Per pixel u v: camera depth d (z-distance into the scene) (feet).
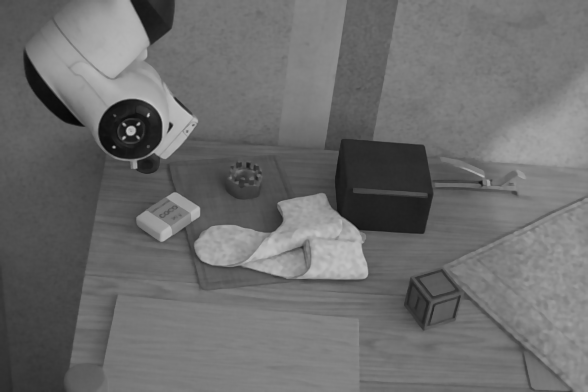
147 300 4.500
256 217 5.011
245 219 4.993
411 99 5.340
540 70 5.246
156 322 4.411
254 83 5.267
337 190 5.145
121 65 3.934
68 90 3.847
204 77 5.240
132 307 4.460
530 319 4.674
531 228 5.147
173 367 4.239
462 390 4.350
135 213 4.963
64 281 6.051
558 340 4.584
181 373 4.220
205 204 5.044
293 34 5.102
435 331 4.589
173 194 4.982
